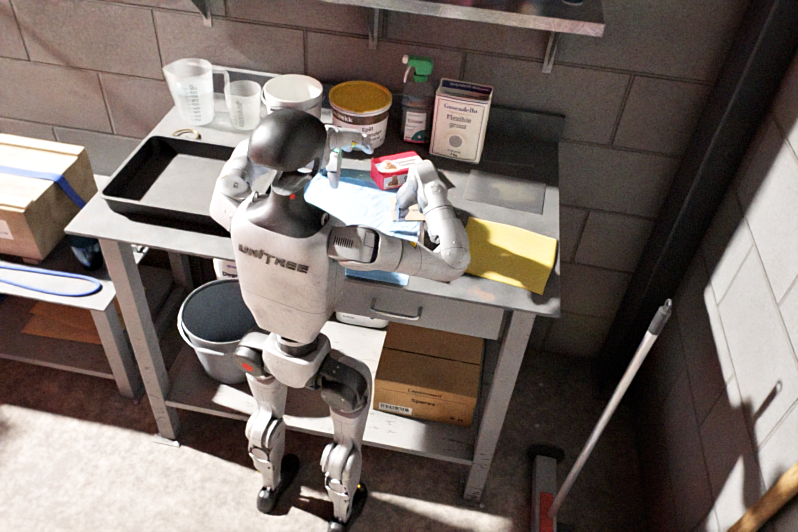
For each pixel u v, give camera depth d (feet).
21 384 7.359
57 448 6.799
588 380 7.863
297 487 6.630
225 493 6.538
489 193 5.484
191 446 6.905
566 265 7.195
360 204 5.274
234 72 6.307
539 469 6.657
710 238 6.112
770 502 4.085
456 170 5.722
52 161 6.607
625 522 6.553
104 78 6.711
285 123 3.477
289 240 3.815
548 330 7.905
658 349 7.041
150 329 5.892
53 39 6.520
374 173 5.467
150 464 6.725
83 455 6.757
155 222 4.969
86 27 6.362
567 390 7.733
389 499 6.591
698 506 5.395
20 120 7.284
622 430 7.361
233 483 6.622
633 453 7.148
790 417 4.248
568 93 5.891
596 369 7.945
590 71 5.722
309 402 6.530
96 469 6.650
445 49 5.835
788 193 4.776
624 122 5.974
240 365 5.055
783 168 4.917
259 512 6.413
